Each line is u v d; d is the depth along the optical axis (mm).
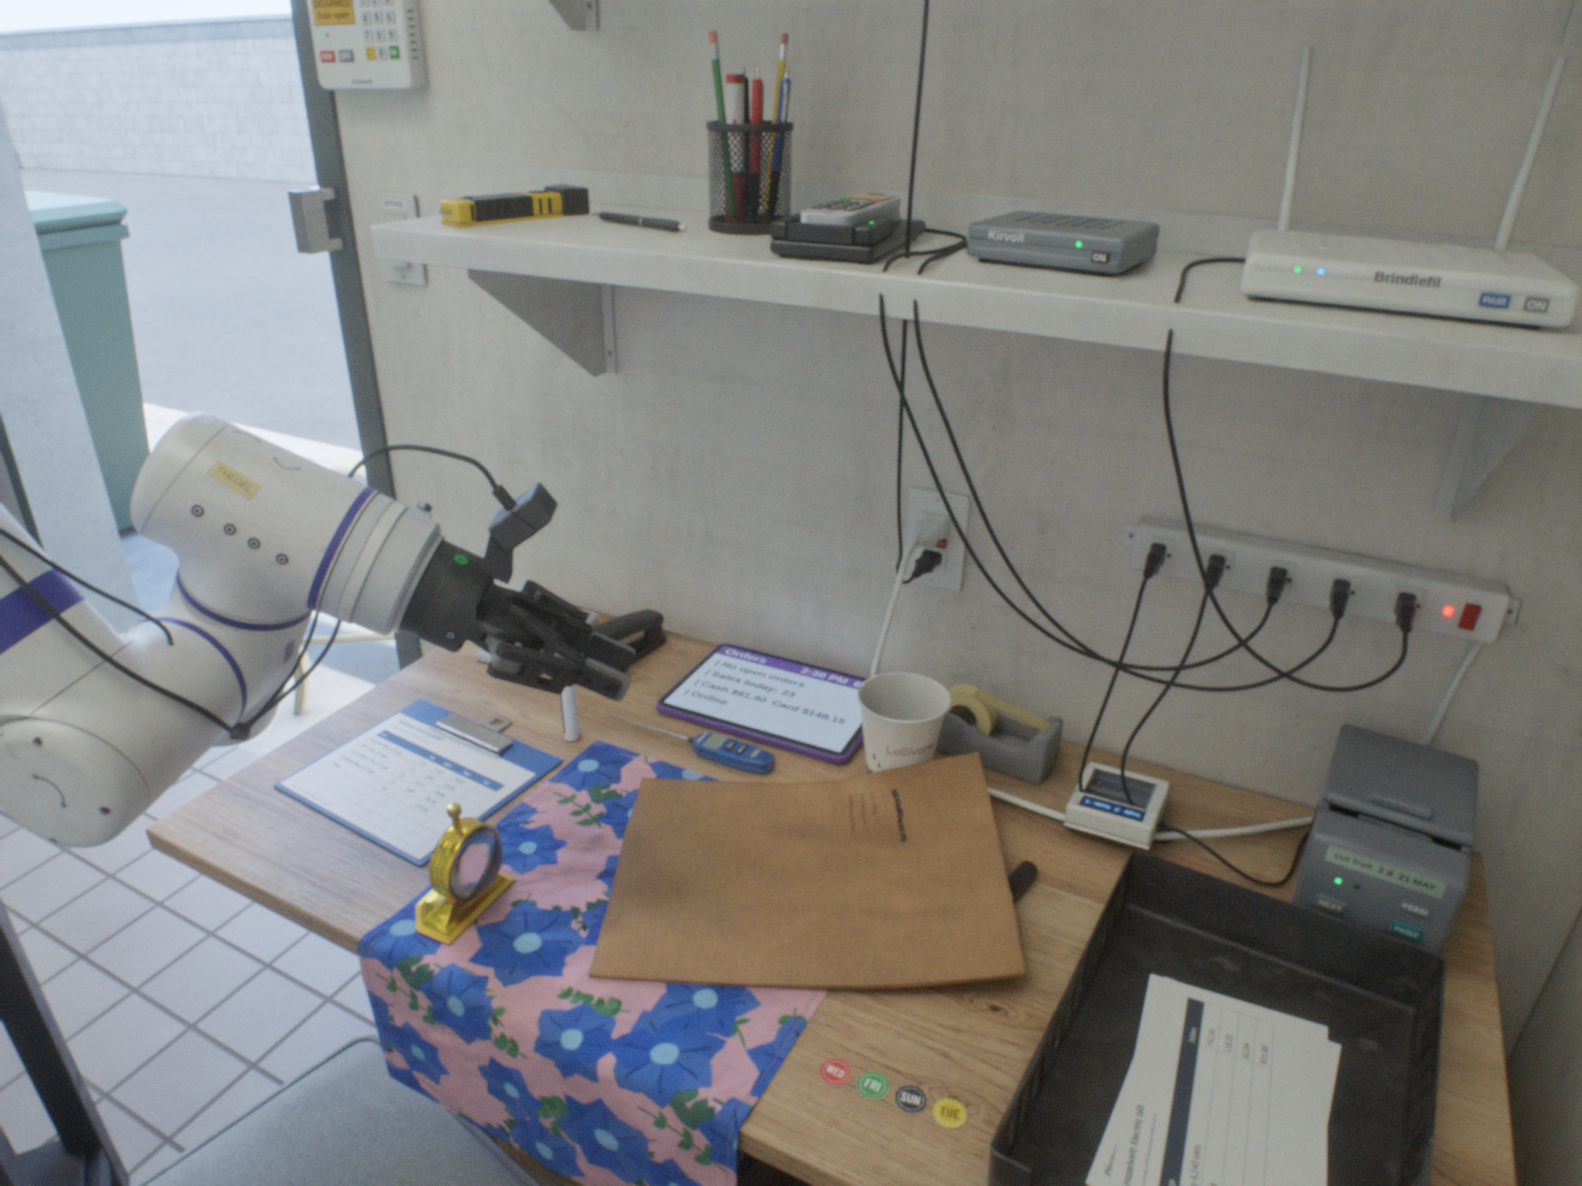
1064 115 938
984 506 1129
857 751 1164
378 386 1492
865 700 1091
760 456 1238
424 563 749
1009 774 1125
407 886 963
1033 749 1095
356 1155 1004
